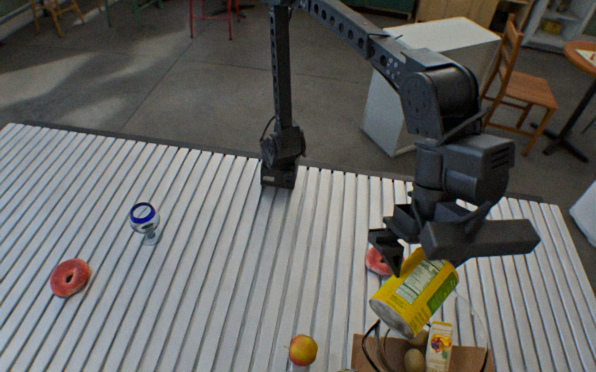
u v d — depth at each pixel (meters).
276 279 0.841
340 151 2.477
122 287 0.804
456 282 0.470
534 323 0.789
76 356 0.675
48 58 3.142
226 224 0.939
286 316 0.779
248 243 0.918
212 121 2.610
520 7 3.967
